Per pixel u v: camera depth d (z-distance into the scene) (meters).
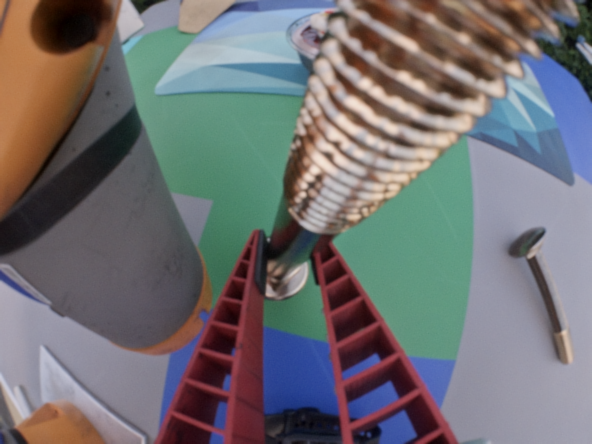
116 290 0.050
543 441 0.080
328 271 0.078
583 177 0.157
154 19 0.361
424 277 0.158
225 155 0.205
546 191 0.162
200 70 0.249
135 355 0.161
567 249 0.141
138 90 0.261
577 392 0.086
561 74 0.220
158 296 0.065
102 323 0.053
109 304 0.050
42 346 0.160
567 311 0.123
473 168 0.178
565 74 0.221
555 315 0.112
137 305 0.059
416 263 0.162
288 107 0.214
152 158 0.058
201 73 0.246
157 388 0.151
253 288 0.079
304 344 0.155
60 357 0.163
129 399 0.148
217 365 0.062
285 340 0.157
